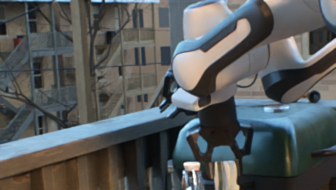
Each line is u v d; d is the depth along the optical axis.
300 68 1.435
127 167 1.886
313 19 1.025
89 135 1.651
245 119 1.563
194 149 1.401
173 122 1.969
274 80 1.439
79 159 1.654
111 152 1.766
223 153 1.542
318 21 1.029
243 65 1.208
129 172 1.886
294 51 1.464
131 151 1.872
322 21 1.030
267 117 1.575
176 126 1.988
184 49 1.176
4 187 1.445
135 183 1.883
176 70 1.196
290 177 1.486
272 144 1.489
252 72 1.238
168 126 1.946
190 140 1.393
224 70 1.181
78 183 1.658
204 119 1.357
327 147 1.654
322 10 0.888
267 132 1.502
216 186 1.431
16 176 1.527
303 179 1.543
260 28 1.046
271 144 1.490
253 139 1.510
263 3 1.040
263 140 1.499
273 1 1.035
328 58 1.423
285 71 1.434
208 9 1.256
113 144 1.719
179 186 2.107
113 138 1.717
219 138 1.392
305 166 1.526
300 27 1.043
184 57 1.175
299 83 1.436
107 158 1.759
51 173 1.570
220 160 1.545
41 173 1.545
